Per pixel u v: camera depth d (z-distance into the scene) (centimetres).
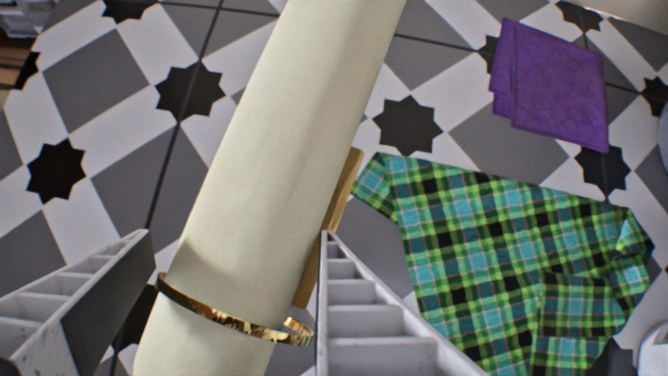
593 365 39.5
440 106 49.1
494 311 41.0
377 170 45.6
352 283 12.1
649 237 43.8
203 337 14.0
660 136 48.4
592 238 44.3
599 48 54.8
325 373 8.3
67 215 41.6
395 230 43.5
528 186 45.2
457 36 53.1
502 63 51.6
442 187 45.0
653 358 37.3
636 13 55.7
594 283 41.4
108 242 41.0
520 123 48.7
